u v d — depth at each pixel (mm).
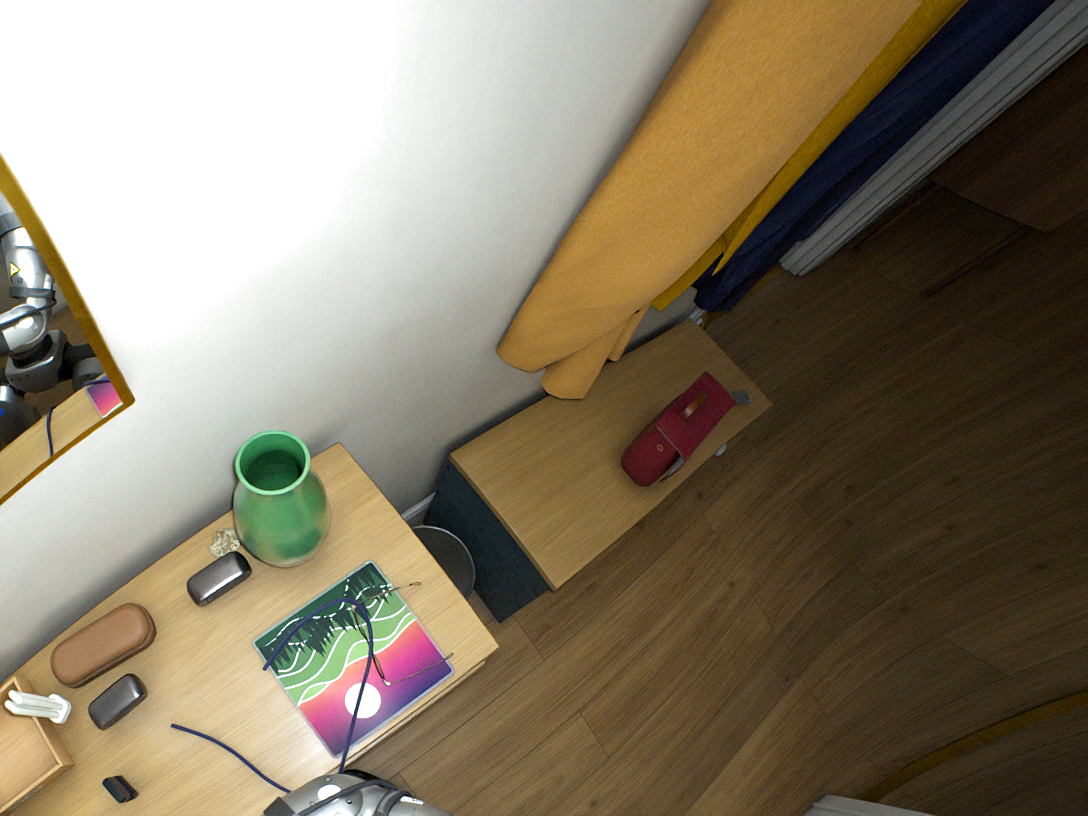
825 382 1792
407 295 595
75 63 231
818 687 1587
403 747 1570
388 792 543
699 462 1231
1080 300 1811
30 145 239
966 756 1550
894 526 1688
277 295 477
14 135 234
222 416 626
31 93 230
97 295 343
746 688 1589
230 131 283
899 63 630
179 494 725
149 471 631
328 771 758
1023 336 1798
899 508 1700
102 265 318
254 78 271
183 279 385
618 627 1622
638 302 649
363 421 870
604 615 1628
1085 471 1711
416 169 389
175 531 811
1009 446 1732
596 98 451
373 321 616
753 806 1522
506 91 380
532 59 377
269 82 276
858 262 1871
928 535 1681
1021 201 1690
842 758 1546
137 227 305
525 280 689
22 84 227
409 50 313
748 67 462
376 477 1146
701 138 489
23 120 233
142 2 233
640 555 1659
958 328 1812
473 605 1631
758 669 1599
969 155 1702
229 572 762
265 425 705
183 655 782
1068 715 1576
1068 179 1656
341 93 304
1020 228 1731
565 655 1609
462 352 831
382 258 499
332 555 803
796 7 446
